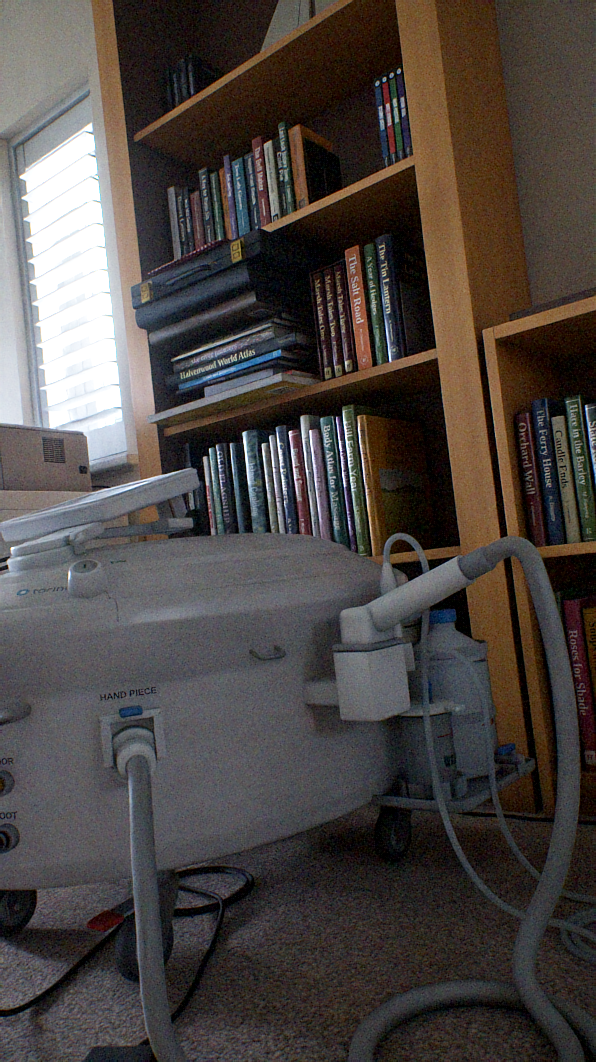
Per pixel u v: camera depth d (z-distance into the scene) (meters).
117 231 1.944
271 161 1.694
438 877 1.103
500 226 1.515
